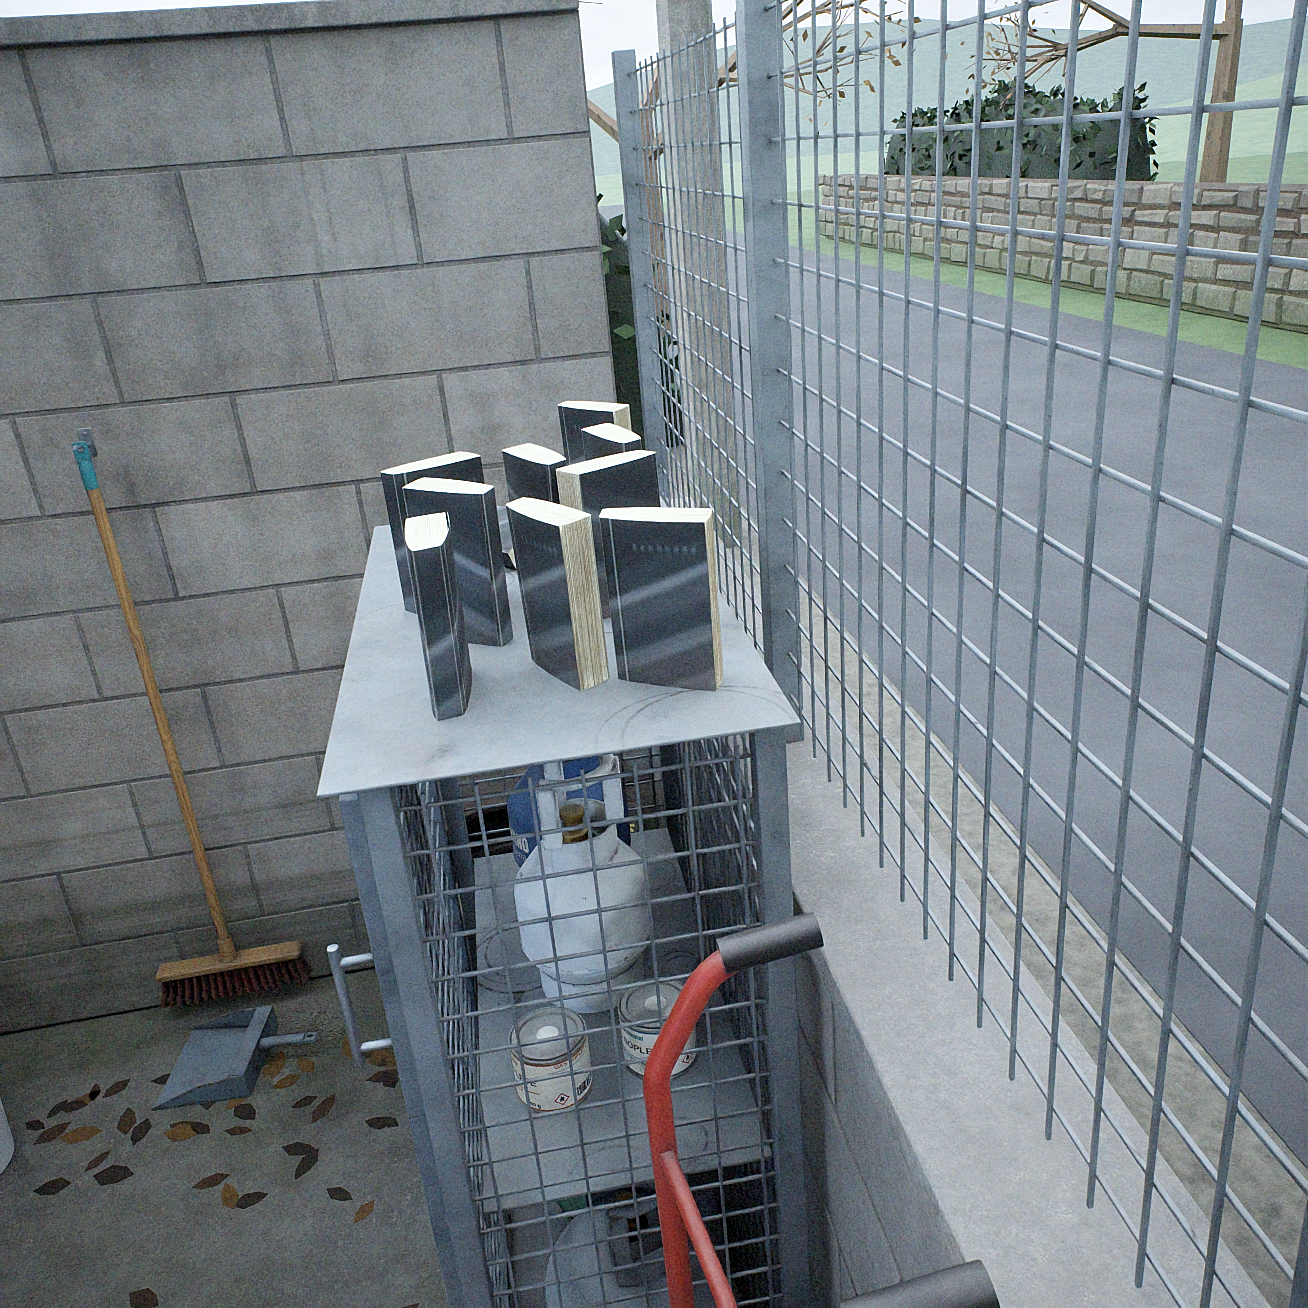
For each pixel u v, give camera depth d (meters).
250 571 2.386
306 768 2.580
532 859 1.548
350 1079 2.482
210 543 2.351
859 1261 1.241
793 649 1.474
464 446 2.355
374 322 2.234
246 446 2.287
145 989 2.738
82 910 2.630
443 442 2.344
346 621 2.460
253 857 2.647
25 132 2.027
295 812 2.618
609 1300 1.370
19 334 2.147
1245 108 0.498
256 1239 2.137
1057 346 0.681
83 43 1.992
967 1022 1.032
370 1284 2.030
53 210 2.078
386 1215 2.157
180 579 2.370
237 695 2.488
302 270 2.177
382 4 2.020
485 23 2.069
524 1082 1.216
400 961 1.115
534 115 2.138
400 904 1.090
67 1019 2.736
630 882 1.529
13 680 2.398
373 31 2.047
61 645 2.385
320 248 2.168
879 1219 1.140
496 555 1.250
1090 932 0.746
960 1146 0.910
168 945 2.702
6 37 1.957
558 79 2.121
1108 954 0.719
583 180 2.193
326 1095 2.446
